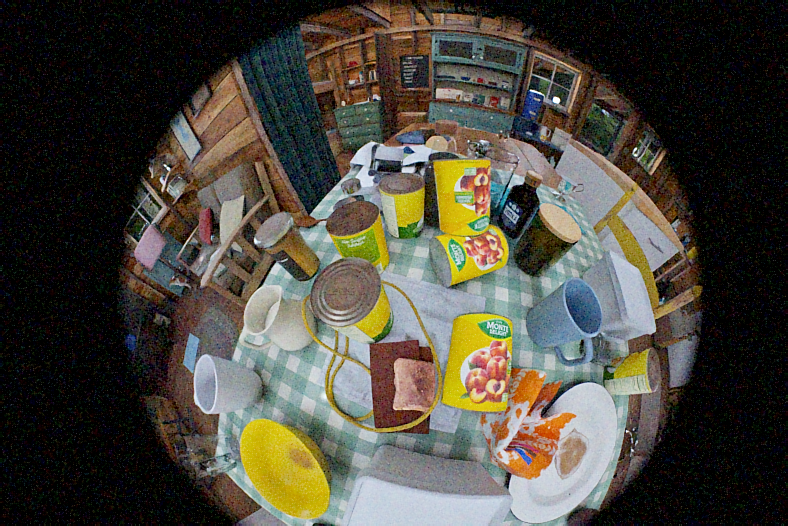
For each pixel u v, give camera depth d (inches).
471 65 36.71
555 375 7.61
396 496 3.34
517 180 17.21
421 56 37.66
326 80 48.56
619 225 10.25
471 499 3.09
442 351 8.84
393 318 9.54
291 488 4.24
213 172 26.45
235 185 25.31
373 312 6.04
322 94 63.39
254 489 3.81
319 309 5.94
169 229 36.24
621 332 6.41
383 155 9.76
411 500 3.24
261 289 6.77
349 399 7.79
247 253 31.58
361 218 7.97
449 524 2.52
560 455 4.98
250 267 34.39
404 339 9.06
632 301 5.85
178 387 25.28
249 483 3.97
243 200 27.74
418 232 12.29
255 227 31.81
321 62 38.20
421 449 6.54
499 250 8.65
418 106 71.68
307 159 37.44
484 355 5.91
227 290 27.10
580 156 18.05
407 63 42.65
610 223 11.62
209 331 38.56
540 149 71.18
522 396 5.50
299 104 23.52
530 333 8.64
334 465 5.95
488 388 5.31
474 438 6.62
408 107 73.30
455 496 3.00
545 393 5.95
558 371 7.68
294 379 8.20
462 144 23.25
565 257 11.50
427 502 3.18
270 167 28.08
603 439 4.29
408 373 7.07
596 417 5.42
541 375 5.58
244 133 17.86
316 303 6.05
